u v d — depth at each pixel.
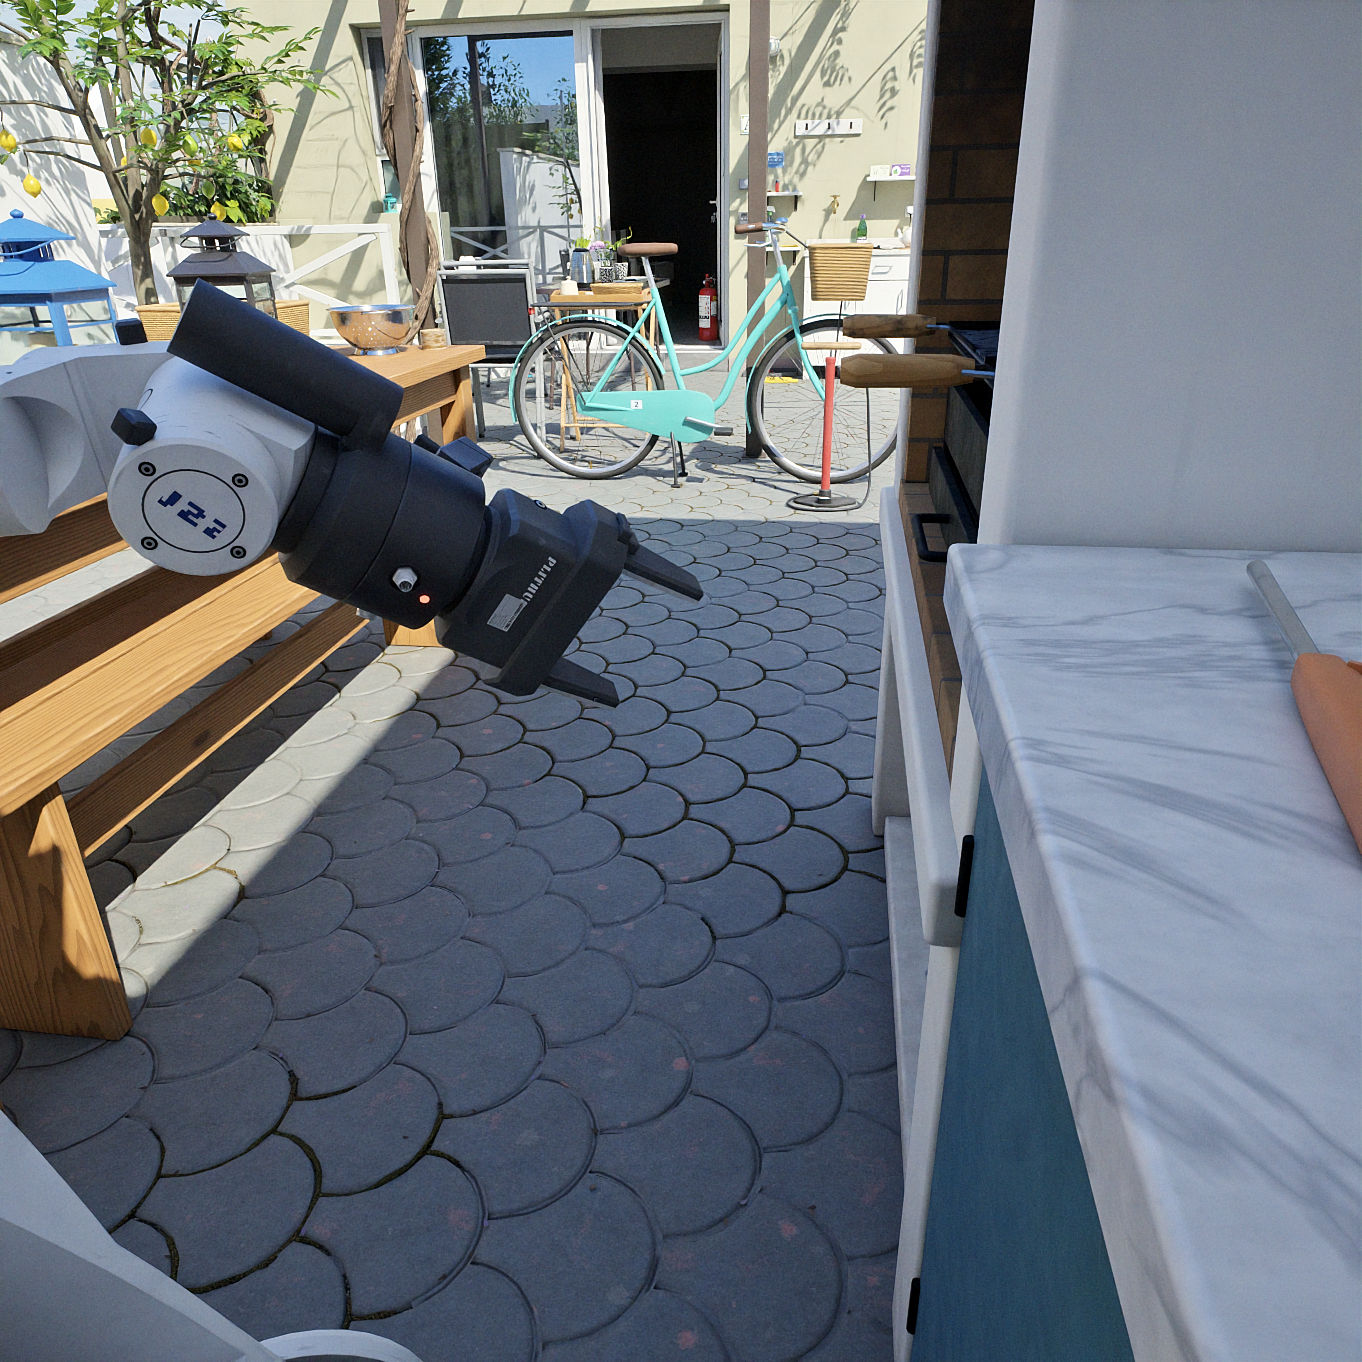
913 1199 0.890
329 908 1.699
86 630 1.661
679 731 2.270
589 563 0.528
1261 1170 0.198
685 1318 1.049
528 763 2.146
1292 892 0.280
